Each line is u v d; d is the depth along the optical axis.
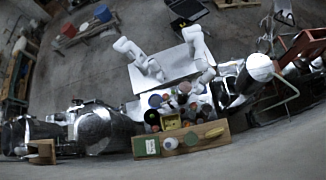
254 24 2.636
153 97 1.680
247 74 1.083
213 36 2.740
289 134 0.539
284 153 0.320
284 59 1.189
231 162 0.445
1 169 0.485
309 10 2.427
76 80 3.160
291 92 2.071
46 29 4.442
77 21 3.990
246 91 1.286
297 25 2.399
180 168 0.552
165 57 1.806
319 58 1.362
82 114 1.274
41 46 4.185
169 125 1.534
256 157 0.399
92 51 3.326
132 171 0.633
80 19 3.981
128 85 2.793
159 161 0.850
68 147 2.670
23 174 0.472
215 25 2.813
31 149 0.964
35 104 3.330
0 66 2.847
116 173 0.616
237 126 2.152
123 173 0.604
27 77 3.512
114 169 0.733
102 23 2.998
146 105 1.673
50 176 0.515
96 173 0.639
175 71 1.719
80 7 4.278
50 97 3.232
